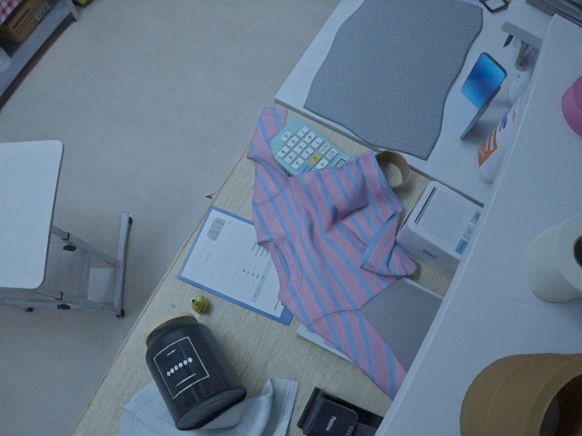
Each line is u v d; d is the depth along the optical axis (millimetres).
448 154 947
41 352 1701
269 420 789
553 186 351
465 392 304
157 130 1992
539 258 304
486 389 274
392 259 853
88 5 2252
